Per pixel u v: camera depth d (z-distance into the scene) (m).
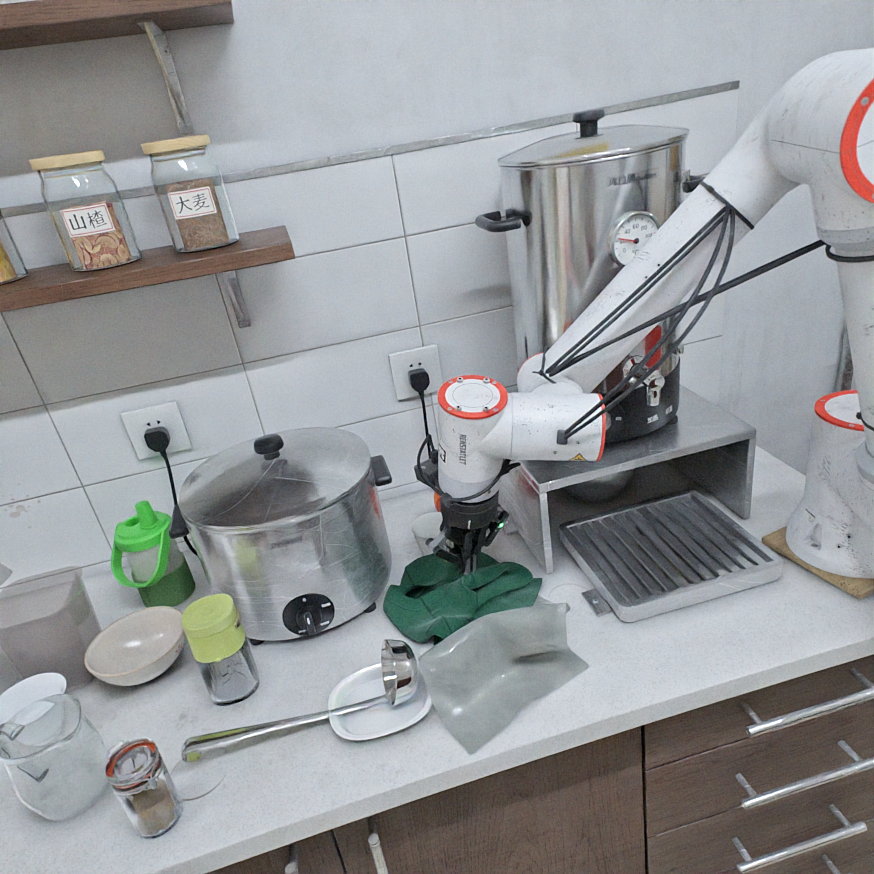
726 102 1.122
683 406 1.091
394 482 1.268
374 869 0.851
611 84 1.073
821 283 1.322
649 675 0.825
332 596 0.936
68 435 1.087
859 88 0.542
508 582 0.979
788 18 1.100
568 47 1.036
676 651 0.852
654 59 1.074
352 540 0.928
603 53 1.052
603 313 0.799
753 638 0.854
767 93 1.141
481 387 0.771
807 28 1.113
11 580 1.166
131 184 0.971
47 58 0.893
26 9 0.734
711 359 1.325
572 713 0.792
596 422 0.745
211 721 0.863
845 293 0.664
